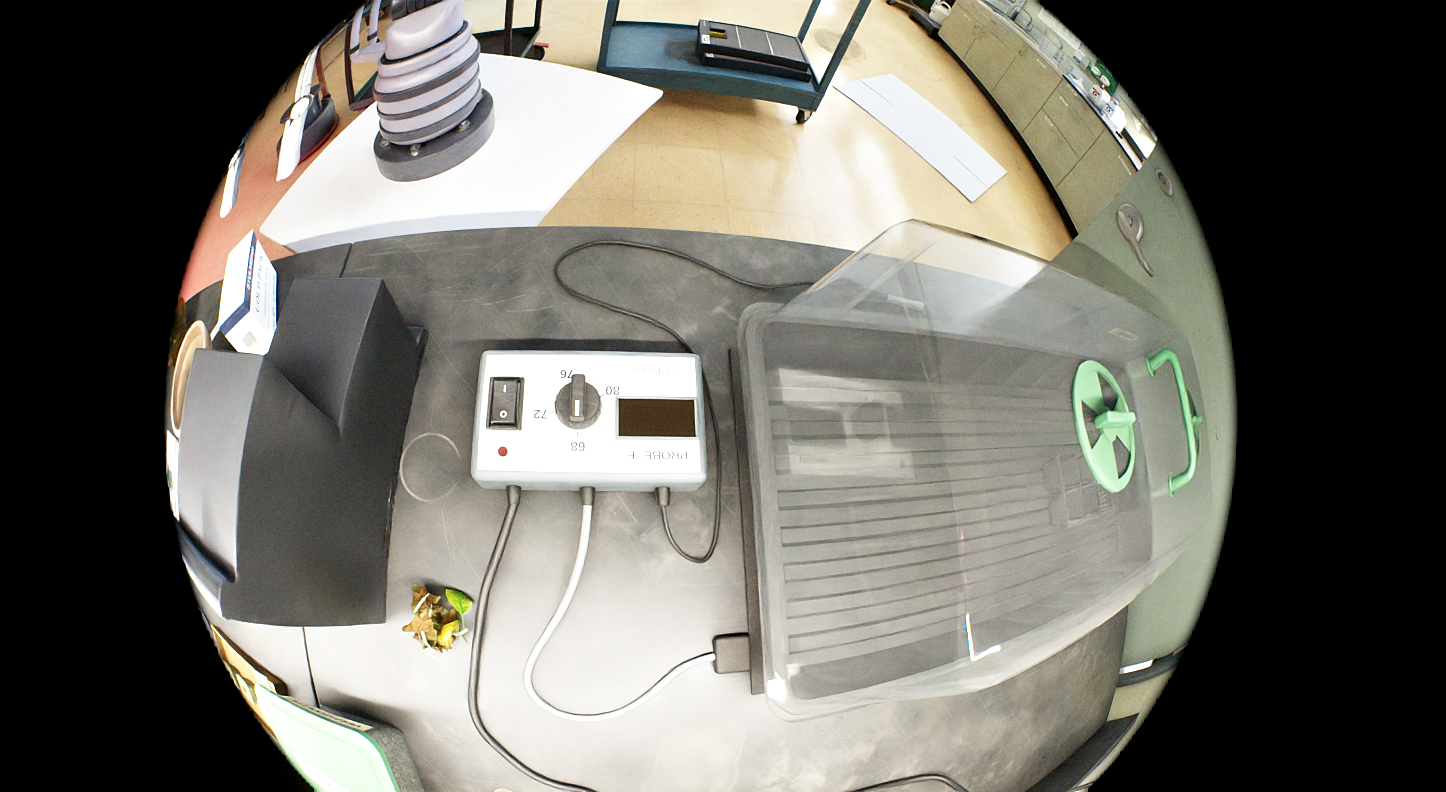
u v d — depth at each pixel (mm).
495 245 412
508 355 340
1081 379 205
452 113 527
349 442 246
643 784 296
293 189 541
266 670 234
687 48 1666
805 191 1731
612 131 669
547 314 400
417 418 352
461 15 398
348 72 1087
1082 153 1792
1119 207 618
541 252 418
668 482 339
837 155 1854
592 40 1901
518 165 619
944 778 310
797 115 1827
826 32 2374
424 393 359
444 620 300
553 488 342
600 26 1969
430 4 333
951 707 353
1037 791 296
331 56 1764
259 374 139
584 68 1798
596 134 662
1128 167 1407
